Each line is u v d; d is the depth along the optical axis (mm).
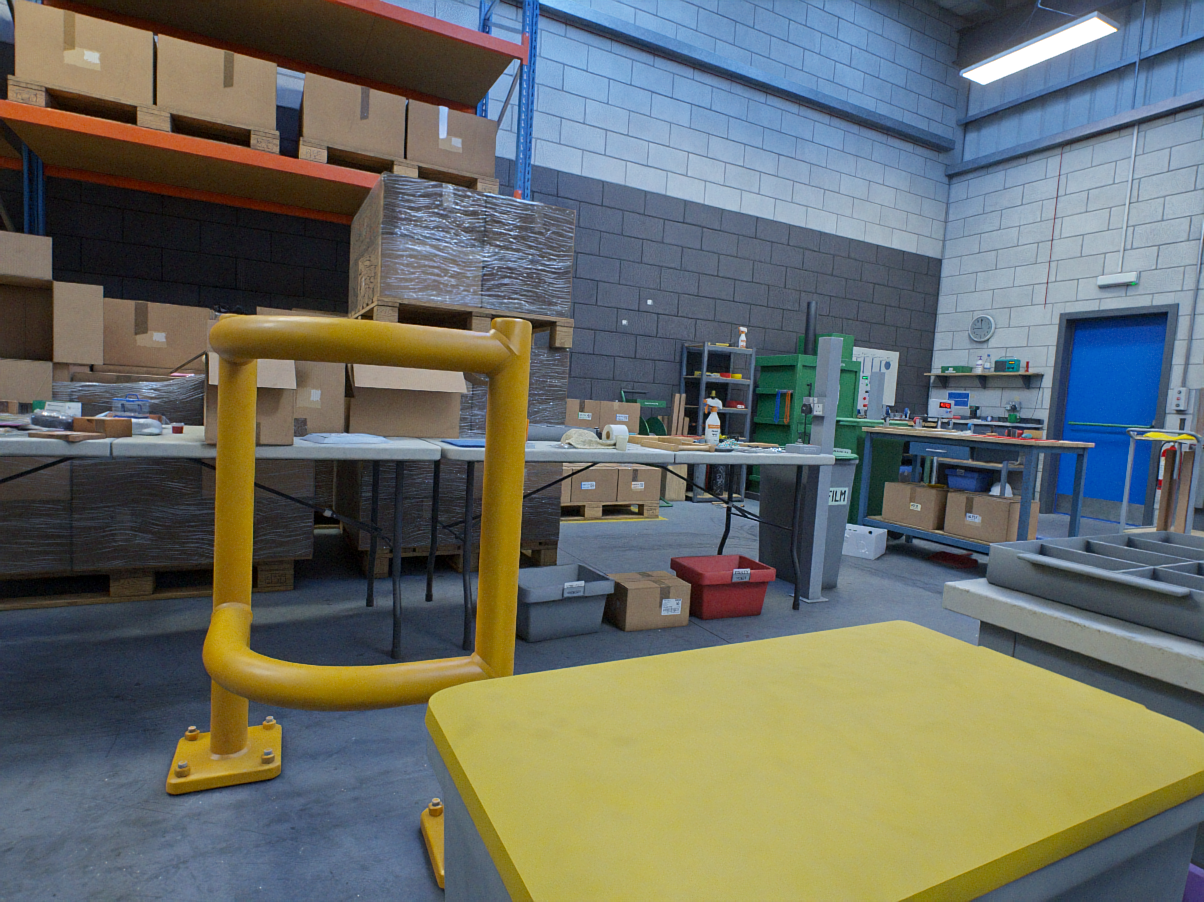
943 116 8060
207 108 3669
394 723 1861
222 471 1537
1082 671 646
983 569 4274
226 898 1200
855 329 7734
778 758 394
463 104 5243
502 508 1299
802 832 326
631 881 286
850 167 7457
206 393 1894
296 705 1214
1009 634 709
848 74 7312
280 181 4209
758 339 7097
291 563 2985
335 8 4021
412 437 2635
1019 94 7685
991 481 7696
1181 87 6334
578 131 5943
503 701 446
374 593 3021
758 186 6904
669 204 6442
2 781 1497
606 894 277
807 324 6773
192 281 4728
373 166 4244
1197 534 4989
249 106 3756
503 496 1298
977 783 380
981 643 736
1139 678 605
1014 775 391
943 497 4363
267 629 2507
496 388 1288
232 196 4603
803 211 7210
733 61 6498
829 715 454
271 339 1177
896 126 7580
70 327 2502
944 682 524
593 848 305
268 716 1739
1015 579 727
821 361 3261
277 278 4970
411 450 2191
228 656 1285
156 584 2962
